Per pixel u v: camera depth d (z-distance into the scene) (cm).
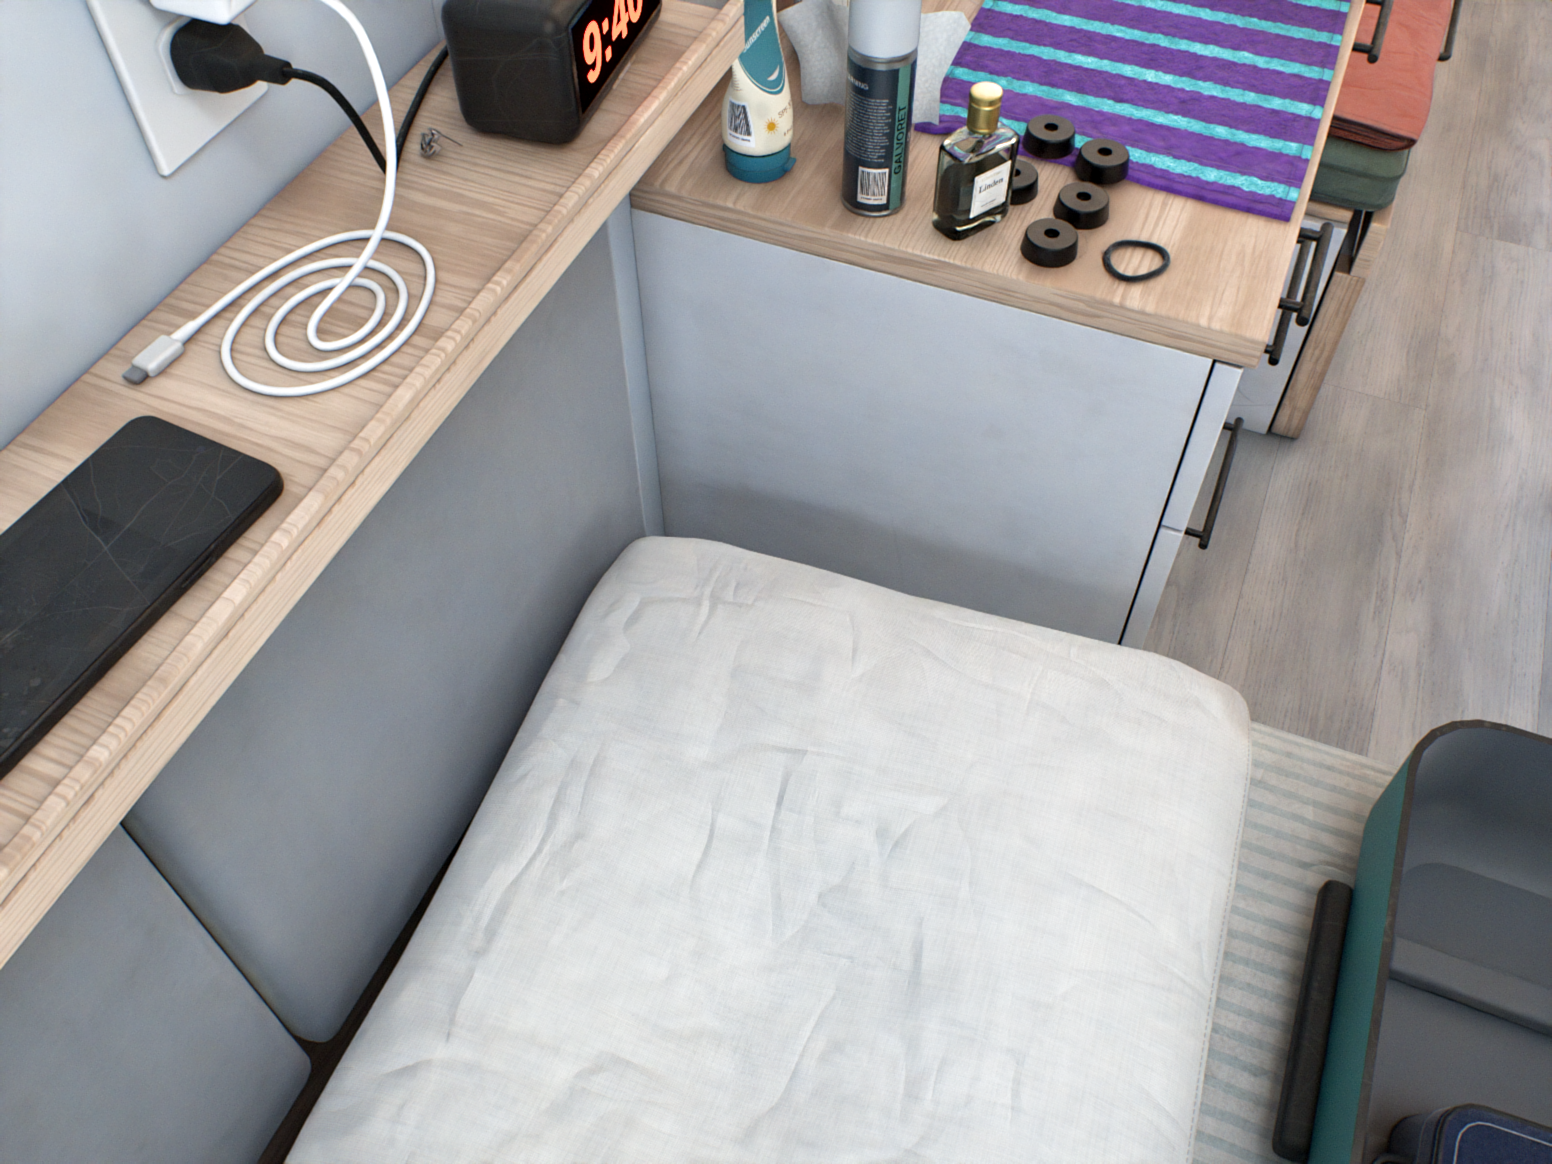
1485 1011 79.0
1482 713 161.5
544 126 61.6
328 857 72.8
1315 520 180.6
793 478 112.3
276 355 53.8
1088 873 72.6
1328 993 76.4
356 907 77.6
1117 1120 65.7
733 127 91.4
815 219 92.1
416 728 77.8
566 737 79.3
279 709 64.0
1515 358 200.3
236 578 46.1
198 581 47.0
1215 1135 75.5
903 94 85.4
